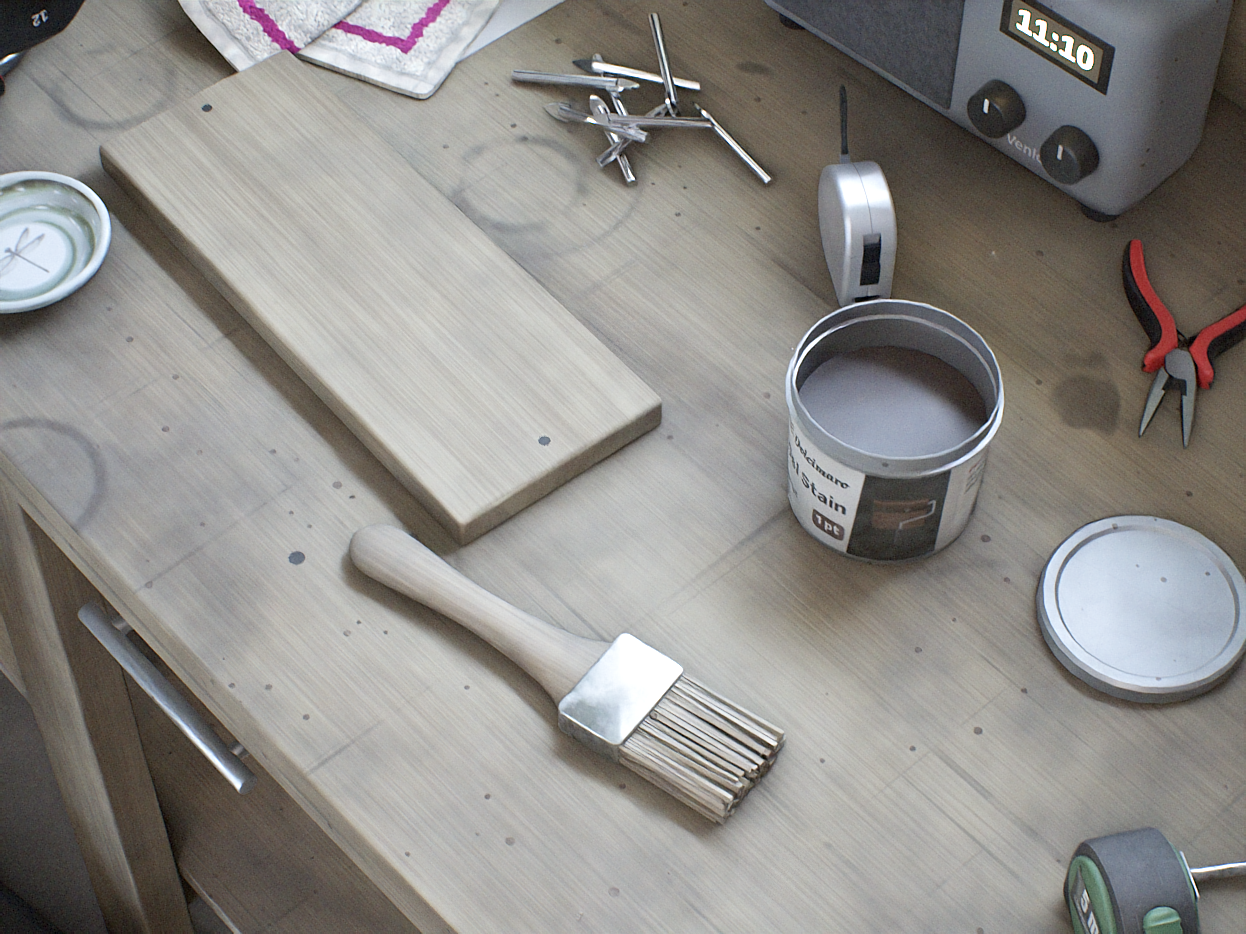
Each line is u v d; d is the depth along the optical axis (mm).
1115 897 982
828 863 1066
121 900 1858
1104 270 1282
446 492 1163
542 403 1197
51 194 1285
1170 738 1106
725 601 1150
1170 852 995
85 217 1277
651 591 1153
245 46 1362
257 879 1815
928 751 1101
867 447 1140
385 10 1391
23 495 1208
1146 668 1120
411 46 1372
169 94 1355
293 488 1187
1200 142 1342
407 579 1140
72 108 1348
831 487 1131
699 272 1276
